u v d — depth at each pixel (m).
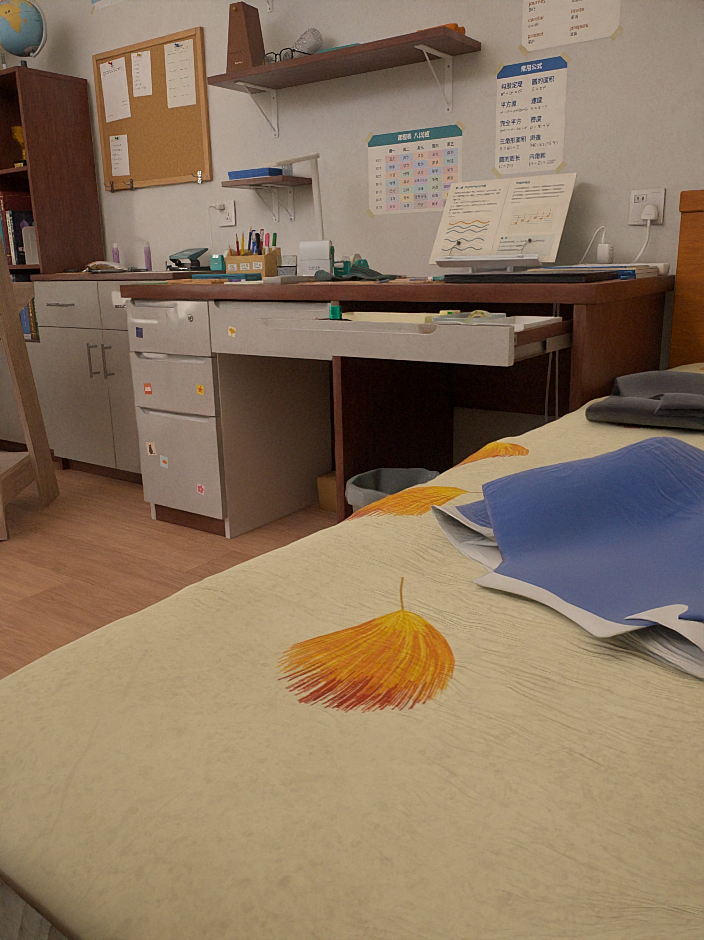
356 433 2.033
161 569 2.137
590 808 0.381
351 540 0.718
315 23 2.453
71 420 3.049
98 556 2.244
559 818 0.372
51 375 3.060
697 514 0.697
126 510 2.658
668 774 0.404
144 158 3.008
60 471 3.184
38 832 0.385
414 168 2.365
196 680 0.505
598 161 2.052
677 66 1.897
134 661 0.520
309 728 0.450
